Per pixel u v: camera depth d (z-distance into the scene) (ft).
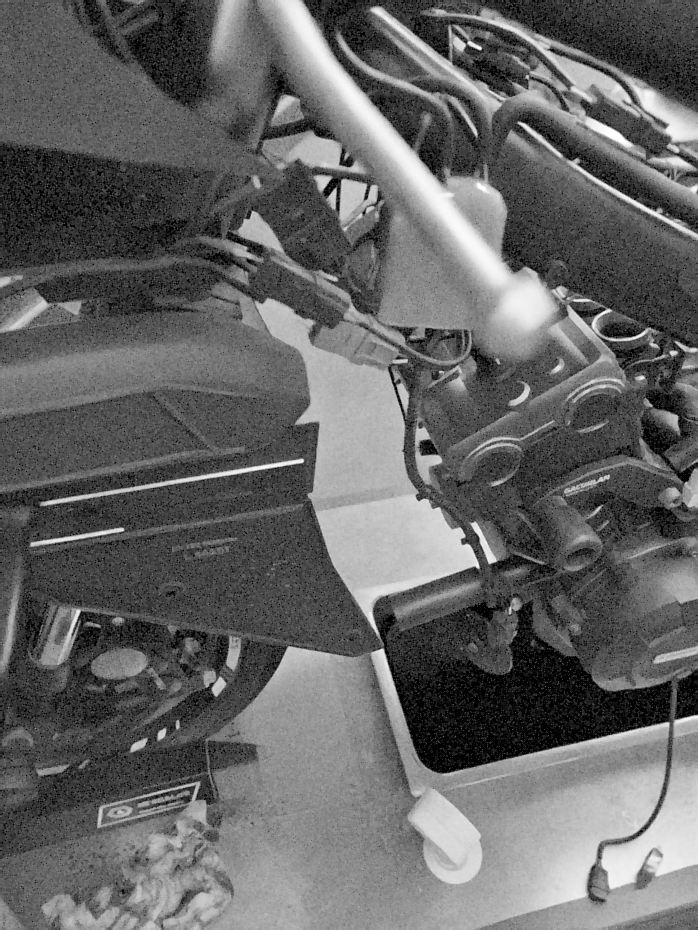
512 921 2.716
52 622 1.926
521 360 1.668
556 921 2.717
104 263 1.158
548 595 2.153
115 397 1.154
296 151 15.587
